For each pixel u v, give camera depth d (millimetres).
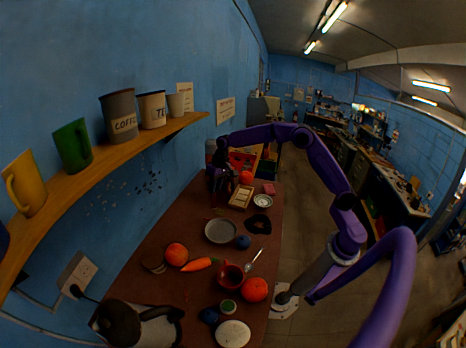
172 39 415
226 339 241
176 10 327
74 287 168
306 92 4306
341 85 3639
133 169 464
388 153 1496
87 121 250
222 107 1151
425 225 559
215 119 1084
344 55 2081
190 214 687
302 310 879
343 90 3710
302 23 1339
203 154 1015
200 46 614
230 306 290
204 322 293
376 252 148
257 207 733
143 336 143
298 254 1382
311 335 648
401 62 597
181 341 246
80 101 208
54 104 136
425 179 661
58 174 181
